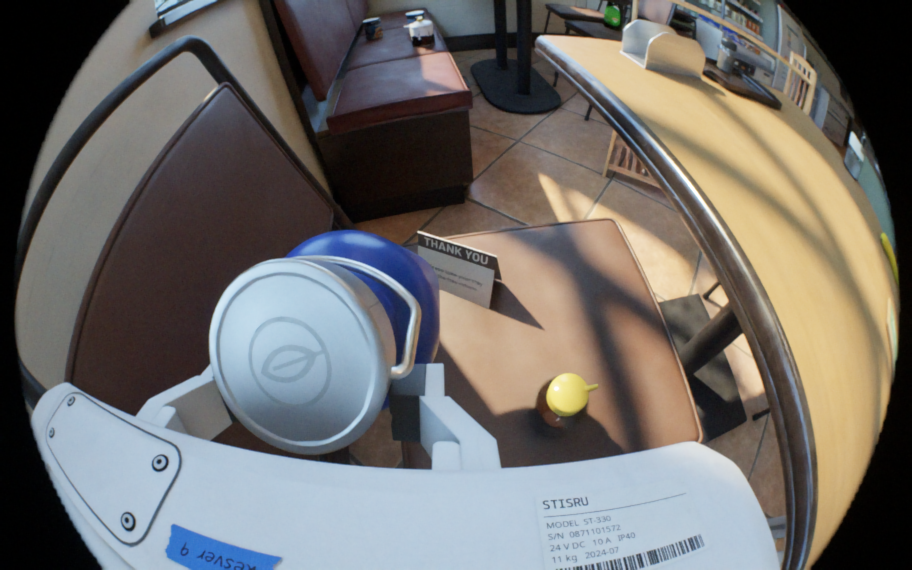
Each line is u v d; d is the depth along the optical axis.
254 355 0.073
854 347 0.116
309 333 0.074
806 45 1.050
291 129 0.770
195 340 0.170
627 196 1.199
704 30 1.484
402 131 0.937
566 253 0.490
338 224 0.429
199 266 0.184
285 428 0.076
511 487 0.051
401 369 0.082
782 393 0.131
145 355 0.128
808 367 0.123
